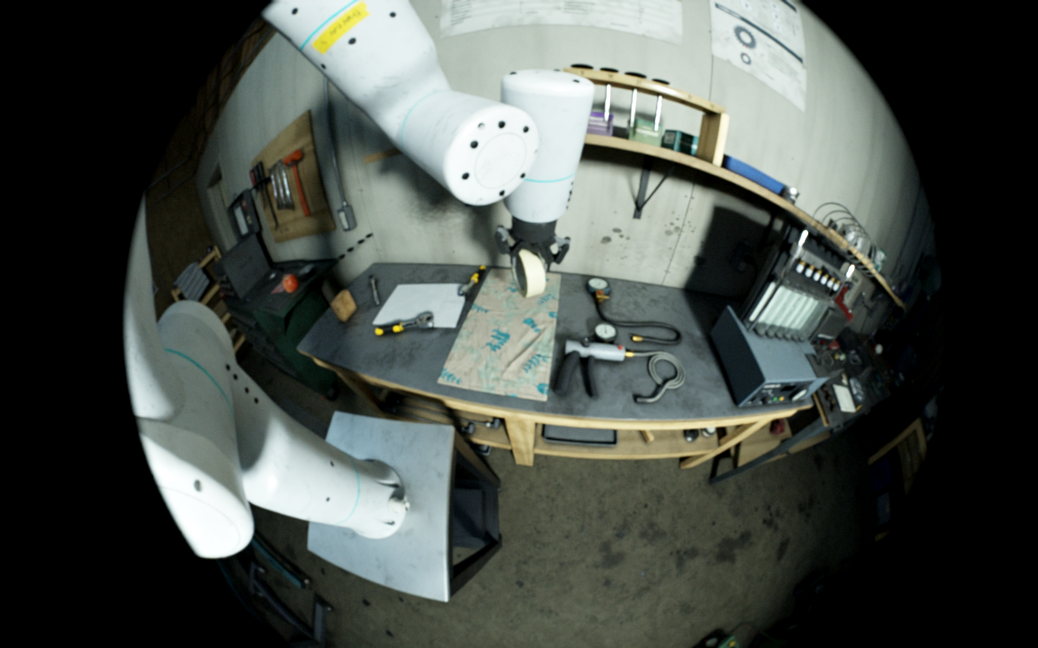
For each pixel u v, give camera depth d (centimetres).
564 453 87.8
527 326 65.3
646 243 73.5
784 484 76.3
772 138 34.3
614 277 85.0
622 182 61.0
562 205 29.6
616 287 80.3
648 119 45.8
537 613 50.8
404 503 26.0
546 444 87.1
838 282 27.8
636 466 111.1
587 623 44.4
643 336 63.4
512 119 14.3
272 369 134.5
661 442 85.3
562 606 53.9
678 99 26.4
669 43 26.0
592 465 113.5
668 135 40.9
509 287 78.3
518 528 87.6
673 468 107.3
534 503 98.1
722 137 26.9
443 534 25.6
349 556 17.4
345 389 136.7
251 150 39.2
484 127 13.6
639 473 107.8
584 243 77.5
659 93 26.6
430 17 23.8
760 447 87.2
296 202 67.7
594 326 66.0
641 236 72.1
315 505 12.3
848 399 33.9
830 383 43.0
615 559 72.5
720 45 19.4
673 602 44.6
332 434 34.7
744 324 49.2
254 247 70.9
